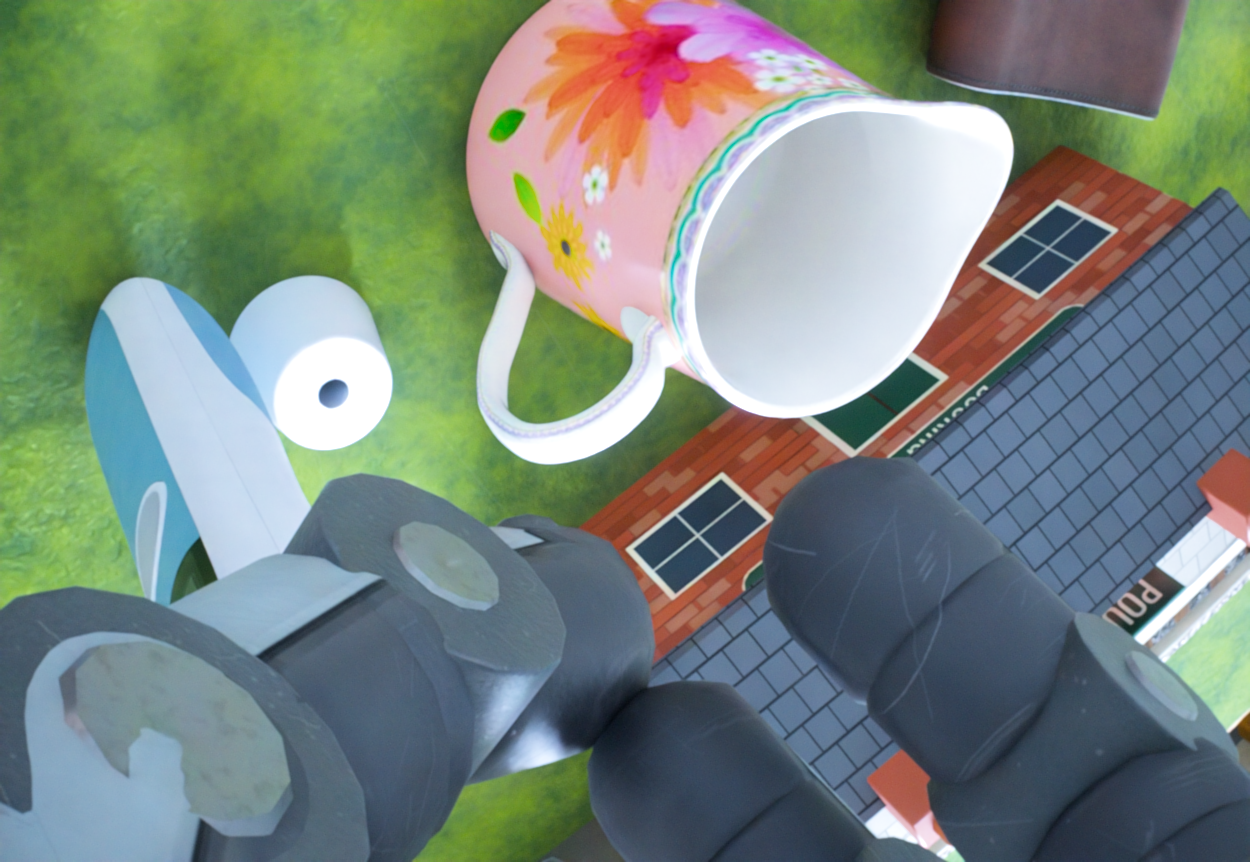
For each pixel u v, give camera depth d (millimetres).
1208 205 379
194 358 272
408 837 78
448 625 88
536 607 97
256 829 60
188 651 68
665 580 379
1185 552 518
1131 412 369
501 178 324
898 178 320
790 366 322
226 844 58
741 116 275
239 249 322
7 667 58
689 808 102
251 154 313
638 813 104
